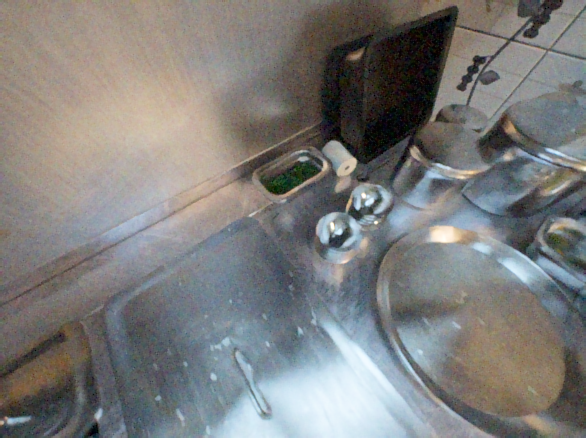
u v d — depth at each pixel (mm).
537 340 312
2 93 226
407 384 300
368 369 309
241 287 382
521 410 270
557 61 445
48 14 211
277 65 399
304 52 416
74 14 221
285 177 487
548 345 308
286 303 366
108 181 349
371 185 398
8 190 280
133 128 322
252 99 413
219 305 366
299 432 277
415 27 417
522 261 362
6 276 349
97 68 257
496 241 379
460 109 517
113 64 263
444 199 431
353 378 307
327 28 412
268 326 347
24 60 221
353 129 515
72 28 226
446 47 511
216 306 365
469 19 513
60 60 235
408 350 308
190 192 464
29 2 201
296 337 337
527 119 368
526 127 358
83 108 273
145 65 282
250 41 343
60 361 322
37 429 281
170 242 433
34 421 285
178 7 265
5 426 283
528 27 451
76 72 249
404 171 444
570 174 337
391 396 292
